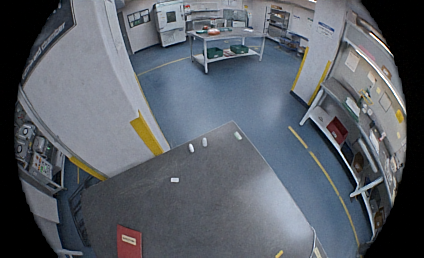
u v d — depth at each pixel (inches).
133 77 26.25
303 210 42.53
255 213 19.01
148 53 154.45
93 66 9.71
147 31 148.11
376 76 18.47
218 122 74.08
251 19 206.19
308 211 41.59
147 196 20.95
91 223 14.78
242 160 25.24
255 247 15.08
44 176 23.24
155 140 26.29
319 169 53.48
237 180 22.91
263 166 24.24
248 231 17.13
